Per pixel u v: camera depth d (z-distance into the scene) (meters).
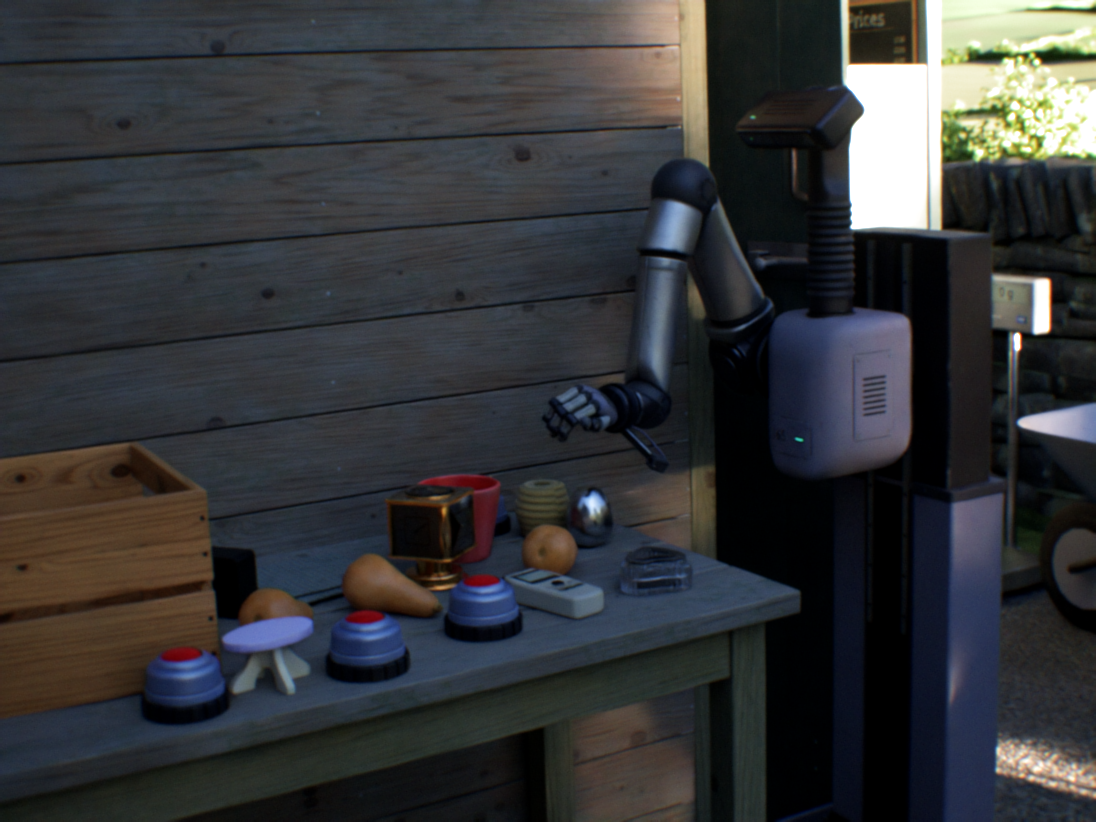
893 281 2.245
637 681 1.817
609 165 2.332
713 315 2.281
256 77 2.039
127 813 1.520
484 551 2.054
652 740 2.512
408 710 1.667
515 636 1.758
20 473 1.814
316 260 2.116
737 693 1.890
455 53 2.180
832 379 2.130
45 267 1.932
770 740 2.837
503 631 1.747
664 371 2.152
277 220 2.080
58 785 1.445
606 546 2.103
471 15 2.184
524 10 2.226
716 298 2.256
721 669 1.879
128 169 1.969
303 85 2.073
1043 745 3.370
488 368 2.271
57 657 1.570
